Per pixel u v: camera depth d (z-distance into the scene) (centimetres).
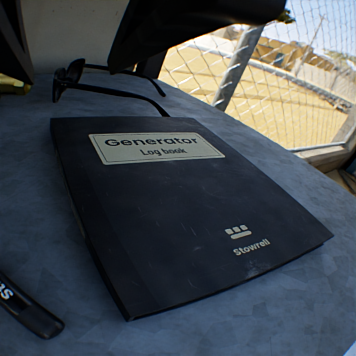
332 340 10.2
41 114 25.5
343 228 20.6
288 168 28.1
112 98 34.3
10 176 16.3
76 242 13.4
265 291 13.2
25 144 20.0
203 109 38.8
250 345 9.8
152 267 11.6
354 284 14.6
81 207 13.8
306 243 15.5
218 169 21.0
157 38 7.0
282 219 17.2
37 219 13.9
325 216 21.6
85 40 39.0
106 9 35.3
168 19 5.7
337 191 26.6
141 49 7.8
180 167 19.9
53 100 27.1
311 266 15.7
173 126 26.4
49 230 13.5
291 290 13.6
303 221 17.6
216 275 12.0
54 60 39.1
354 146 228.1
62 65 40.9
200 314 11.2
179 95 42.9
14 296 8.1
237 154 24.3
